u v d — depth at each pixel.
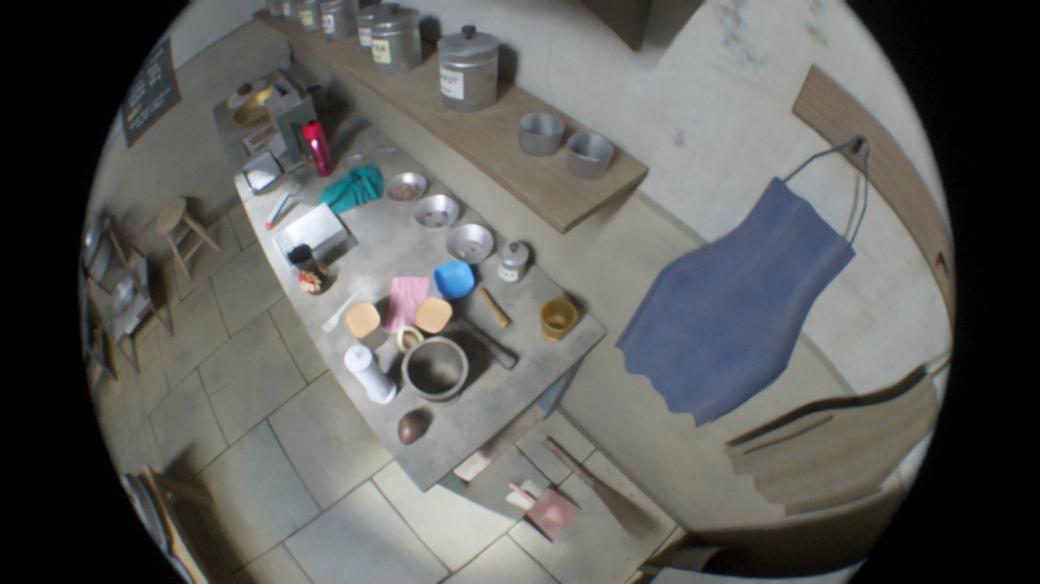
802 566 0.825
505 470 1.605
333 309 1.014
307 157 1.216
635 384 1.090
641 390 1.083
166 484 0.949
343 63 0.799
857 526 0.538
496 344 0.995
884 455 0.392
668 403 0.897
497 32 0.679
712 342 0.670
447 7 0.724
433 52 0.822
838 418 0.484
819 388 0.559
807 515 0.724
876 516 0.458
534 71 0.685
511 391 0.933
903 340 0.357
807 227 0.400
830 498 0.571
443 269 1.070
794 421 0.585
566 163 0.600
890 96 0.213
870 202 0.337
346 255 1.110
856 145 0.303
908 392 0.322
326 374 1.767
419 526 1.442
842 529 0.601
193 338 1.771
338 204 1.214
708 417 0.811
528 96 0.717
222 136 1.460
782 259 0.459
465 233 1.154
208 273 2.014
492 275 1.103
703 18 0.382
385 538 1.394
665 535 1.456
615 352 1.077
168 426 1.458
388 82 0.736
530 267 1.125
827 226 0.373
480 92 0.640
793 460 0.649
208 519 1.244
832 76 0.287
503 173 0.588
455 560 1.373
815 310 0.503
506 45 0.688
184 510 1.061
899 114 0.214
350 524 1.406
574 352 0.996
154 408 1.489
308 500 1.433
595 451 1.671
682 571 0.980
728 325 0.614
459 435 0.868
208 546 1.001
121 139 1.069
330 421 1.648
